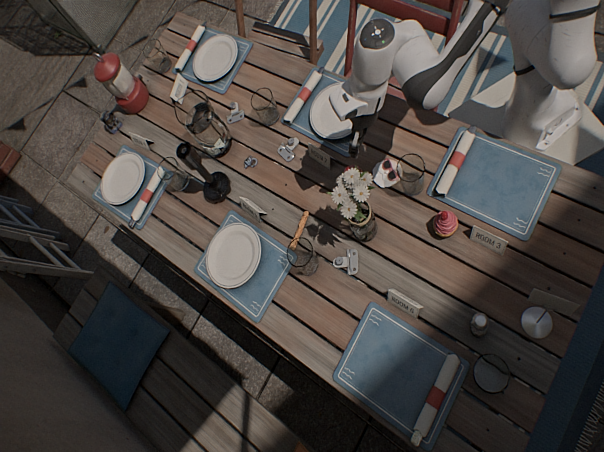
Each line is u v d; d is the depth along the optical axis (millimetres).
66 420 1410
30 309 2099
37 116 3142
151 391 1673
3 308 1891
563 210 1151
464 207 1228
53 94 3167
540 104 1197
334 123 1440
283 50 2020
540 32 1040
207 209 1501
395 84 1776
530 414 1029
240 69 1662
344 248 1303
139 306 1813
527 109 1227
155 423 1626
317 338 1242
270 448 1472
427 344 1143
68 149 2931
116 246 2540
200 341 2182
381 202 1315
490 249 1174
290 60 1601
